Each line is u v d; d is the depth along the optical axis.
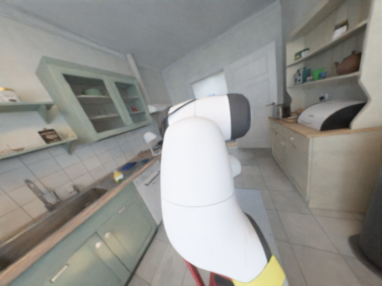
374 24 0.567
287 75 1.449
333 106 0.845
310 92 1.374
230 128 0.186
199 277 0.549
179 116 0.198
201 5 1.369
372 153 0.760
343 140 0.791
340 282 0.662
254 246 0.114
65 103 0.964
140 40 1.620
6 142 0.794
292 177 1.305
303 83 1.200
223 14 1.619
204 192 0.102
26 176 0.842
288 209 1.122
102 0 1.014
